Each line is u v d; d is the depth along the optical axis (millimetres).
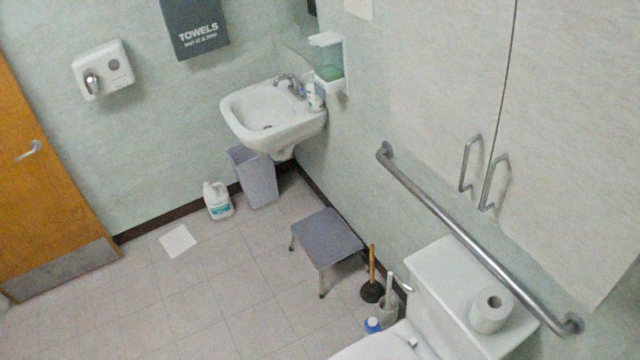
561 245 598
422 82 797
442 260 1202
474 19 587
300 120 1807
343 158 1942
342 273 2144
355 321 1913
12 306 2105
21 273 2011
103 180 2152
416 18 721
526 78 542
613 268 498
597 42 401
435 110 797
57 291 2191
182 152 2333
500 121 636
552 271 639
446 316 1110
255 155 2555
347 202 2151
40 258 2036
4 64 1398
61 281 2207
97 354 1847
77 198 1977
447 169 844
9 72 1429
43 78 1648
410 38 768
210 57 2078
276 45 2156
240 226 2490
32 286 2102
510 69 565
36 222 1904
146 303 2098
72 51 1660
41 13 1474
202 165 2461
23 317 2038
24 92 1626
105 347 1881
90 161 2042
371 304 1977
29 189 1783
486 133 682
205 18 1816
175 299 2109
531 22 486
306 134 1883
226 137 2433
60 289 2202
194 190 2538
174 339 1914
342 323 1913
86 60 1605
